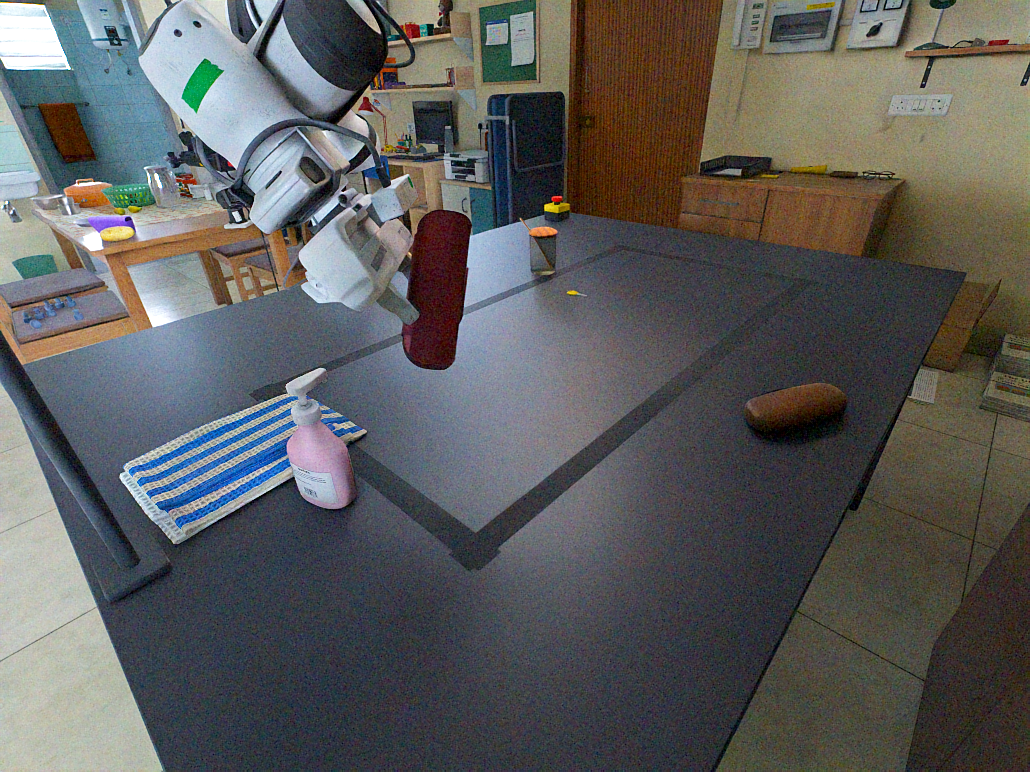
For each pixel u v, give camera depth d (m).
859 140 2.503
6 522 1.748
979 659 0.844
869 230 2.270
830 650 1.259
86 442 0.761
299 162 0.429
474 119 4.097
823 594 1.394
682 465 0.668
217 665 0.455
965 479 1.763
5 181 3.315
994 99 2.146
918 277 1.239
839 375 0.852
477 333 1.048
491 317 1.118
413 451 0.714
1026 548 0.857
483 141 4.126
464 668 0.445
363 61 0.484
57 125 5.626
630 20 3.066
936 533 1.563
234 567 0.549
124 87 5.997
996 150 2.202
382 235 0.535
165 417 0.814
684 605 0.491
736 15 2.619
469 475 0.666
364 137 0.465
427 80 4.271
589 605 0.494
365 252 0.473
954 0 2.035
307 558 0.556
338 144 1.065
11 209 3.470
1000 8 2.036
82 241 2.060
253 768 0.385
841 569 1.462
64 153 5.739
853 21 2.299
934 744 0.877
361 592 0.516
